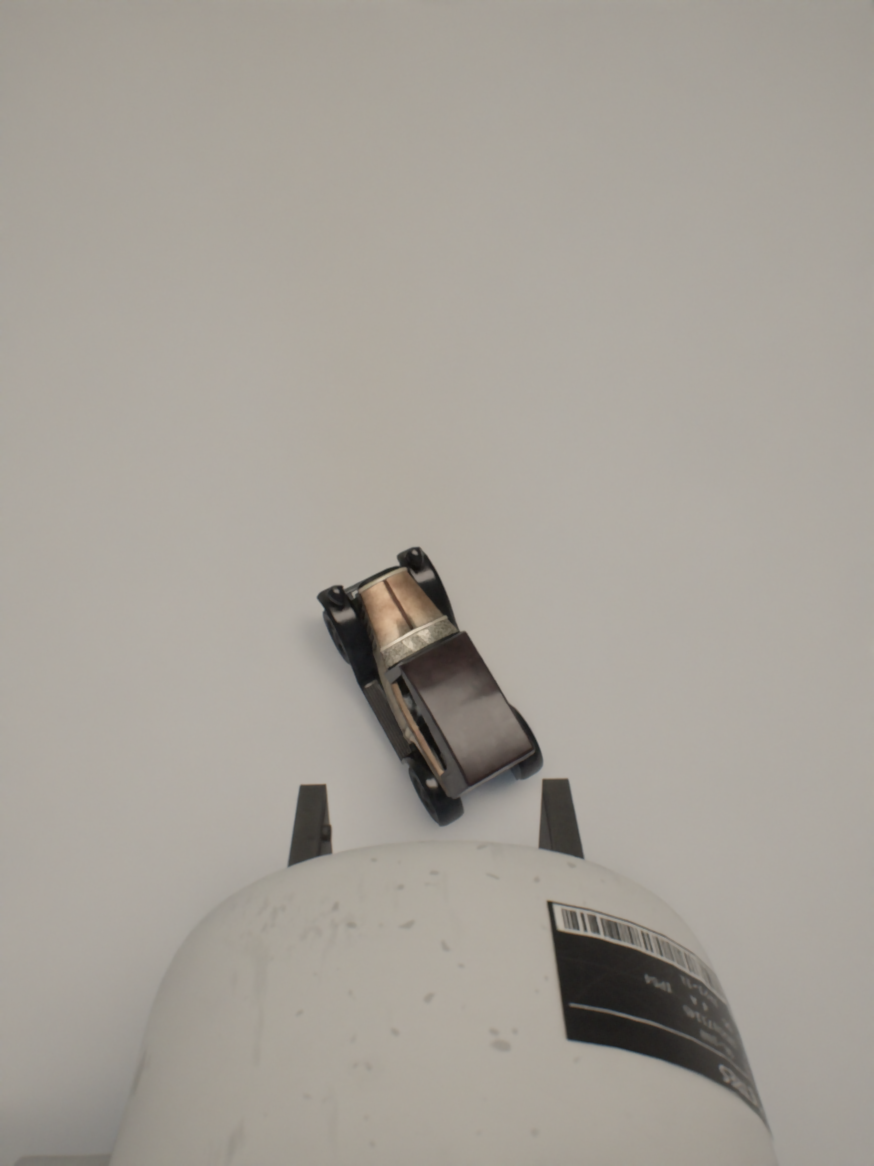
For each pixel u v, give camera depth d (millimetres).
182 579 203
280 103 252
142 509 207
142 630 198
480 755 167
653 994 105
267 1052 97
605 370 235
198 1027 104
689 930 123
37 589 198
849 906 196
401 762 187
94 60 249
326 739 195
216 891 182
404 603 183
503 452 223
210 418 217
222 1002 105
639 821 197
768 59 281
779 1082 183
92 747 189
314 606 205
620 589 215
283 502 212
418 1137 86
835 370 244
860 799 204
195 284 229
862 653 217
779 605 218
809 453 234
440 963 102
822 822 202
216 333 225
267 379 222
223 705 195
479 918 108
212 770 190
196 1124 93
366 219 242
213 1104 94
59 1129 165
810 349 245
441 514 216
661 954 112
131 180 237
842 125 275
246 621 202
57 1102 167
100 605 199
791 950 192
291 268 234
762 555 222
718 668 211
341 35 263
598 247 248
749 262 253
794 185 264
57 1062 169
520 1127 87
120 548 204
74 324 221
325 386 224
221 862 184
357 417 222
